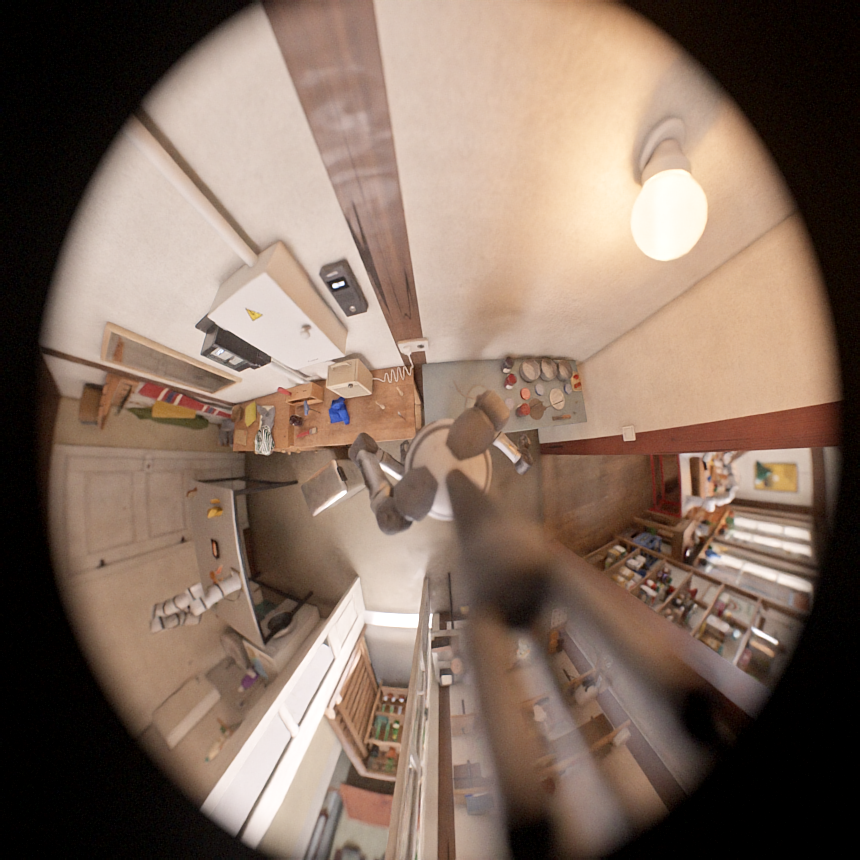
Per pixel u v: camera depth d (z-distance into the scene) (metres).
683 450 0.349
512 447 0.625
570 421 0.944
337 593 1.538
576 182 0.157
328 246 0.287
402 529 0.371
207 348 0.284
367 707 0.896
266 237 0.199
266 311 0.294
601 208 0.182
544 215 0.246
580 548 1.578
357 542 1.636
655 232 0.102
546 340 0.786
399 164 0.167
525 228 0.287
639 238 0.137
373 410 0.952
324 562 1.592
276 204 0.153
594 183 0.143
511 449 0.621
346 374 0.756
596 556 1.409
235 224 0.136
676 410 0.382
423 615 1.070
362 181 0.180
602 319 0.559
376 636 1.458
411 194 0.224
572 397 0.964
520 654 0.747
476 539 0.077
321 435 0.936
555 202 0.211
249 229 0.163
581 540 1.592
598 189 0.150
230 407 0.999
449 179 0.200
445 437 0.399
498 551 0.061
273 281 0.234
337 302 0.437
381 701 1.098
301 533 1.635
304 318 0.369
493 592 0.065
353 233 0.277
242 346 0.400
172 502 0.619
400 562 1.610
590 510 1.639
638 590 0.747
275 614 1.112
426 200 0.239
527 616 0.064
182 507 0.724
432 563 1.608
